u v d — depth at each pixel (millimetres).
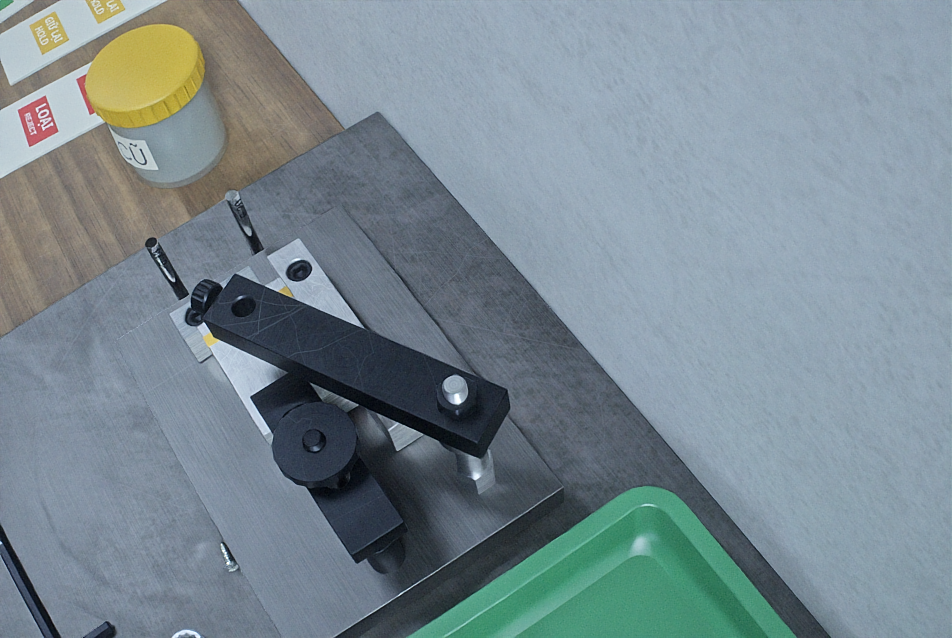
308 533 402
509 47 348
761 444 345
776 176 249
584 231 383
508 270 474
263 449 423
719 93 250
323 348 367
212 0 698
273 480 415
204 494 415
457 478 408
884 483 281
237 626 401
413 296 453
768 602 385
